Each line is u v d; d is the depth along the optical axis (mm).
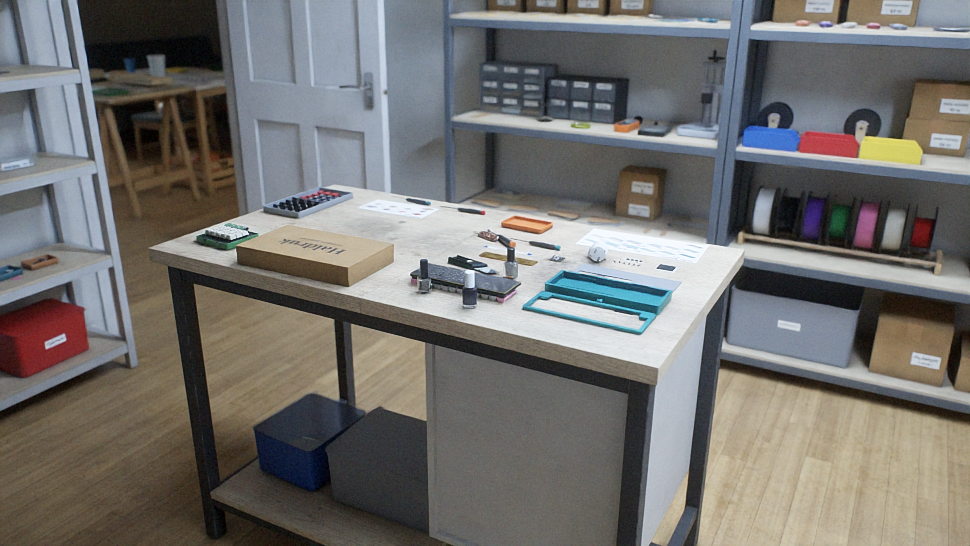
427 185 4048
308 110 3593
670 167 3411
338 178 3651
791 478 2488
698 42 3195
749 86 3115
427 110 3908
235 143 3921
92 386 2999
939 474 2514
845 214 2891
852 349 3123
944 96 2693
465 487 1754
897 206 3033
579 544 1649
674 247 1926
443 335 1588
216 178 5644
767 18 3008
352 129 3507
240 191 4009
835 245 3074
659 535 2230
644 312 1540
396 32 3854
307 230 1884
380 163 3492
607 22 2937
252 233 1959
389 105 4006
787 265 2897
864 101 2975
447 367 1671
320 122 3581
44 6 2896
